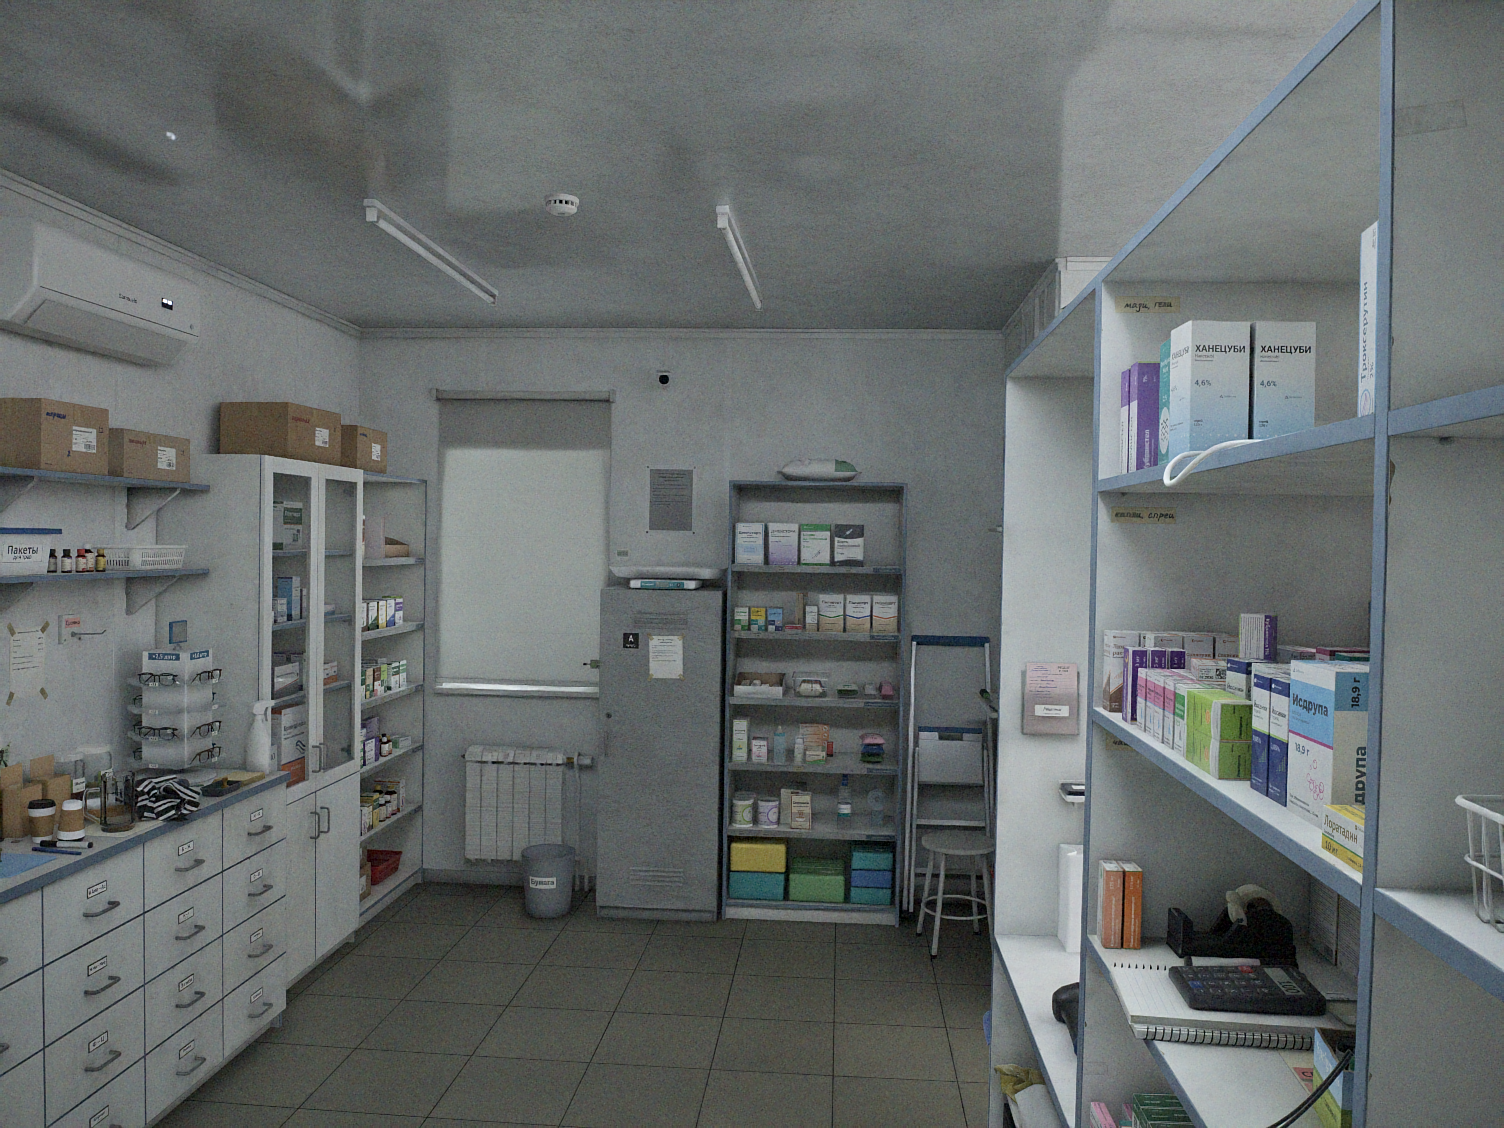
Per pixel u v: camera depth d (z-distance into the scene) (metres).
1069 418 2.319
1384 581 0.686
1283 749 0.923
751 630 5.022
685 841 4.962
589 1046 3.731
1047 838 2.335
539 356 5.411
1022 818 2.338
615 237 3.739
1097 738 1.479
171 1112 3.224
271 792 3.708
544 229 3.653
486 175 3.109
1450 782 0.684
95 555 3.448
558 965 4.440
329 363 5.157
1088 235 3.606
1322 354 1.450
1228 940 1.396
